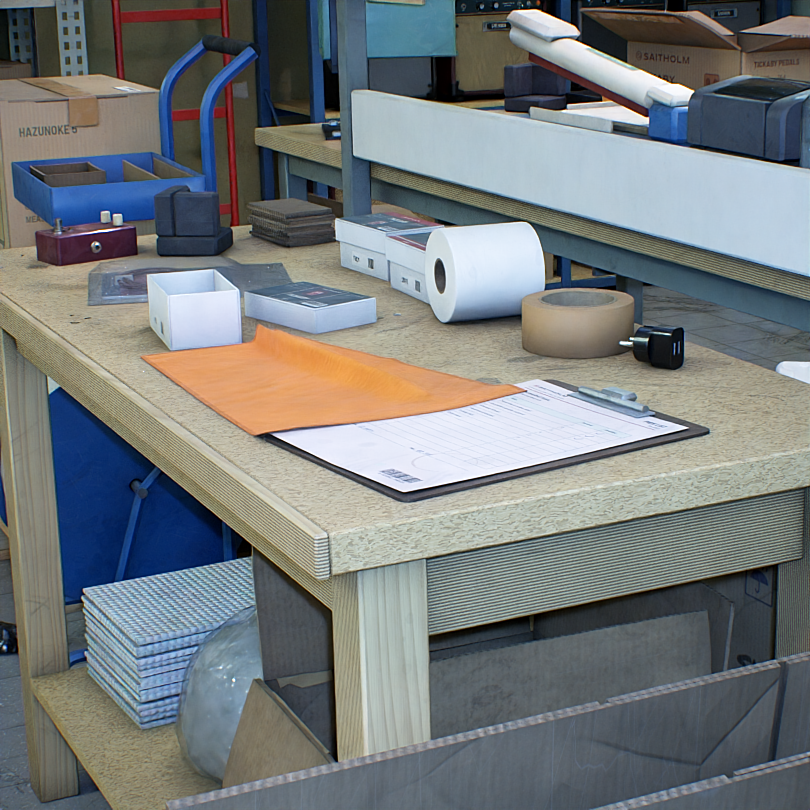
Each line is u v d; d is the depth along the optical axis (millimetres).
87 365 1862
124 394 1747
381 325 2008
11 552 2589
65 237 2396
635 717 1189
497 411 1635
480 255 1965
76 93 3228
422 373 1786
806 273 1787
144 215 2751
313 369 1795
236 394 1725
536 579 1498
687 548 1559
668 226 1997
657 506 1460
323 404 1682
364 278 2270
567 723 1165
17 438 2504
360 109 2706
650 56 2983
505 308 1995
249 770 1932
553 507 1417
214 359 1864
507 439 1549
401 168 2608
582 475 1458
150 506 2943
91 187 2711
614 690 1689
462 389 1723
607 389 1654
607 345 1838
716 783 1064
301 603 1993
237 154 5933
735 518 1574
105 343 1955
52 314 2106
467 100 5795
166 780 2270
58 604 2585
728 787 1066
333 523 1357
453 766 1136
